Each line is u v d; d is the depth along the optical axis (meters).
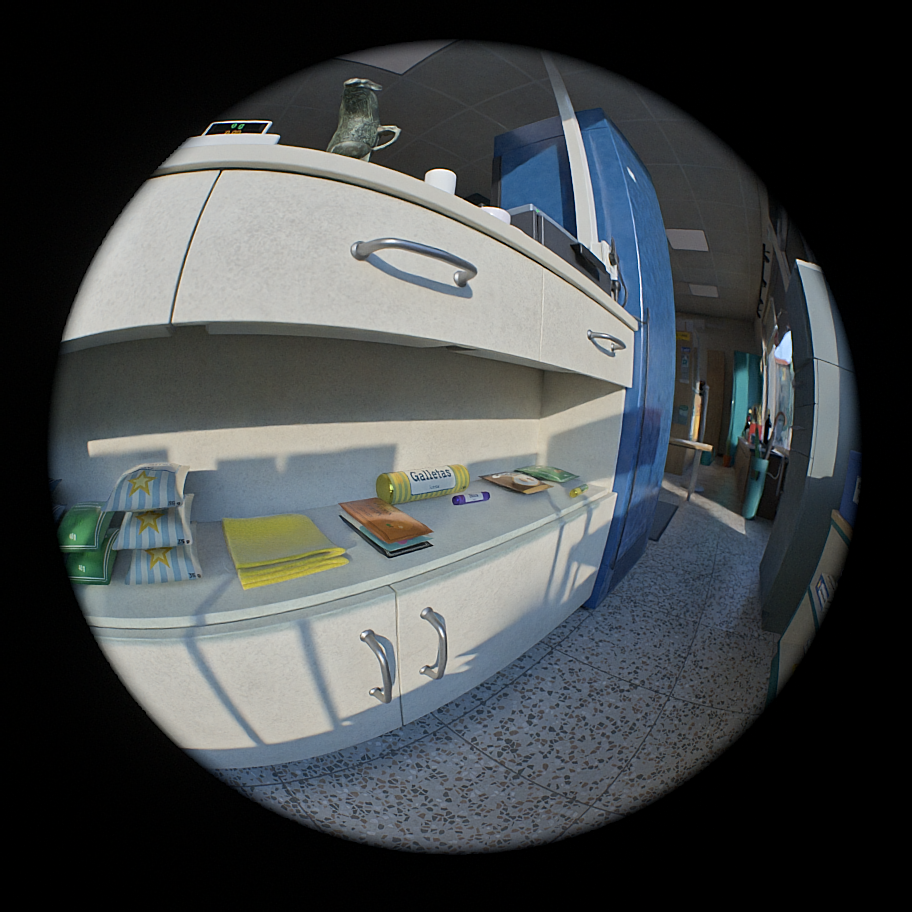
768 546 0.823
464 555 0.477
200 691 0.188
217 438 0.426
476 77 0.878
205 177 0.126
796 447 0.677
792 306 0.565
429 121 1.464
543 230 0.457
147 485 0.225
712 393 4.672
